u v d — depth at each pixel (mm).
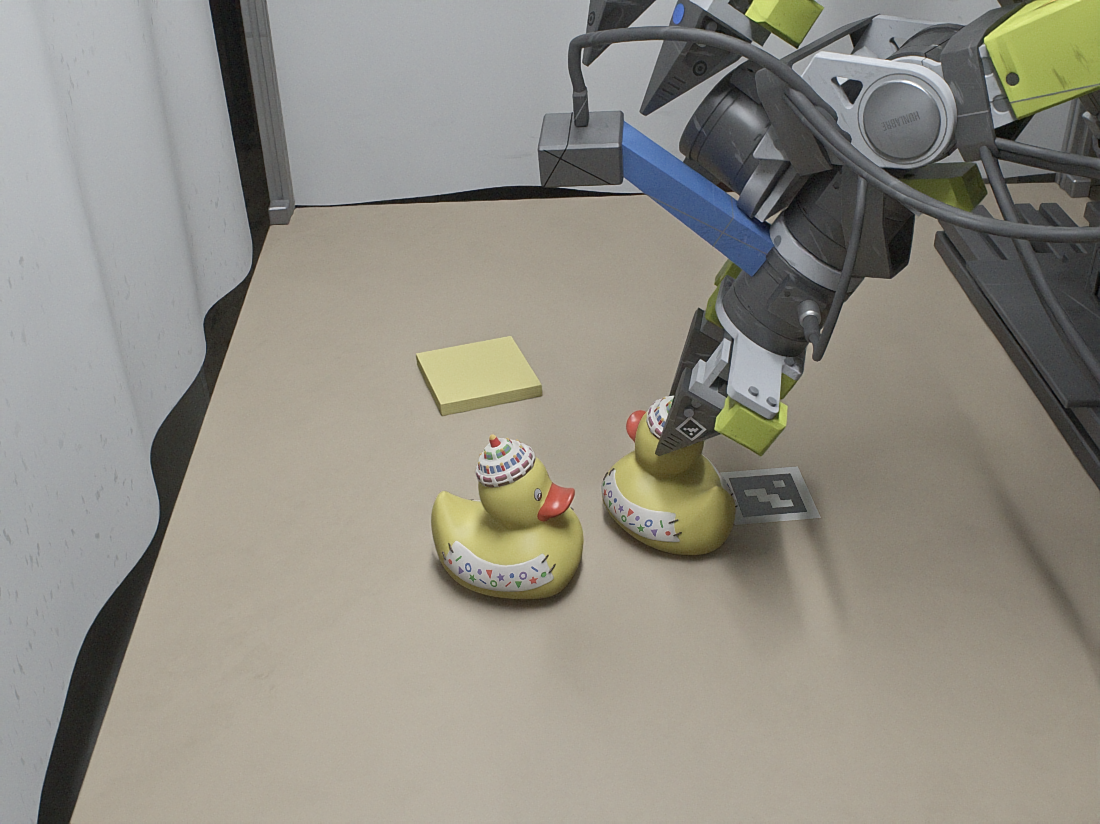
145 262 844
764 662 679
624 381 923
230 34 3598
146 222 840
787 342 669
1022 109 537
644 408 892
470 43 1145
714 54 612
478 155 1206
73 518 687
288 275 1076
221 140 1007
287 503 806
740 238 649
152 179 845
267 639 701
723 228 645
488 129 1194
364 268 1085
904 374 924
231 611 721
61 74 712
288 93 1138
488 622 710
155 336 867
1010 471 821
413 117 1168
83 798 608
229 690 668
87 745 1011
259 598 730
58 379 661
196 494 815
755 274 662
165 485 1289
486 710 654
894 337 970
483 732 641
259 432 875
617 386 917
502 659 685
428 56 1140
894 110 562
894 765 617
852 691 660
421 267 1084
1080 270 941
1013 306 913
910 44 578
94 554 712
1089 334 860
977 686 661
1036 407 884
